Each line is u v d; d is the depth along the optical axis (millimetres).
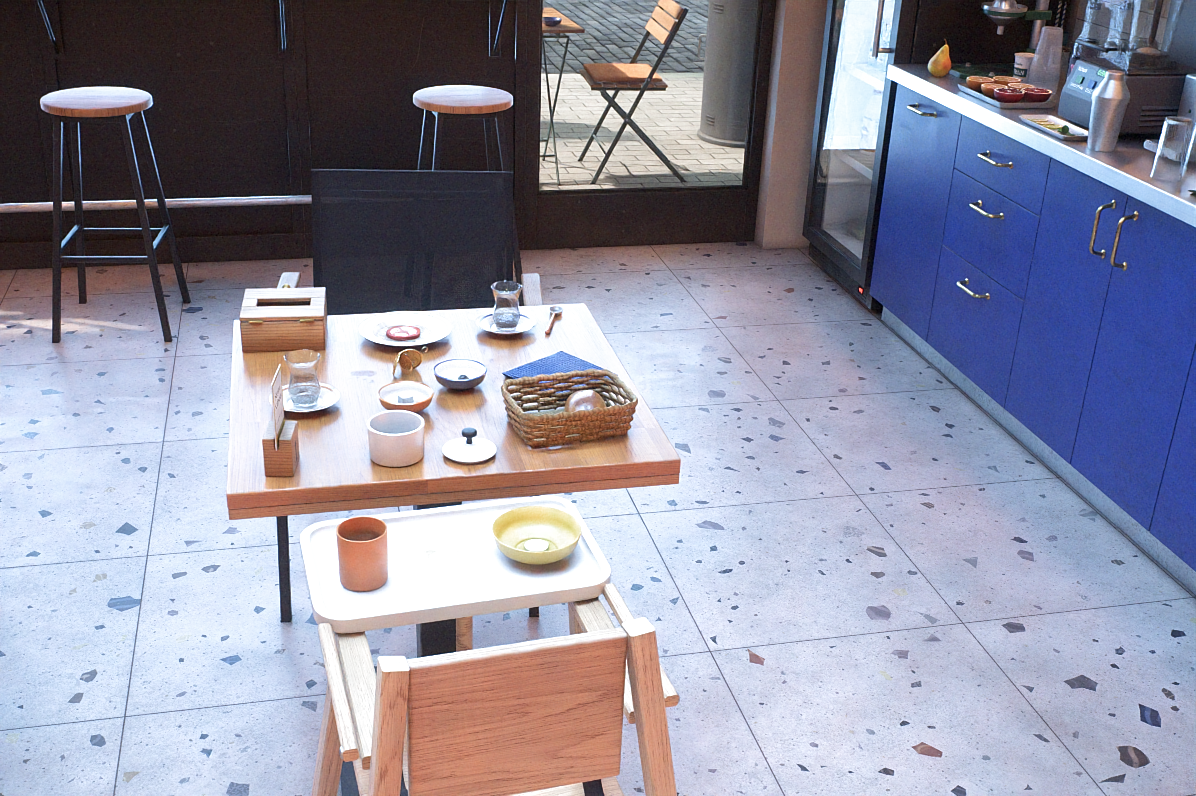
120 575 3010
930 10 4255
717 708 2657
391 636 2836
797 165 5227
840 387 4125
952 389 4144
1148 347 3124
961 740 2596
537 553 1681
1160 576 3180
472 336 2442
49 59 4522
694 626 2914
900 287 4375
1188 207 2895
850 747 2564
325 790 1759
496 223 3125
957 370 4156
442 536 1779
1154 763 2556
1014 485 3576
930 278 4166
